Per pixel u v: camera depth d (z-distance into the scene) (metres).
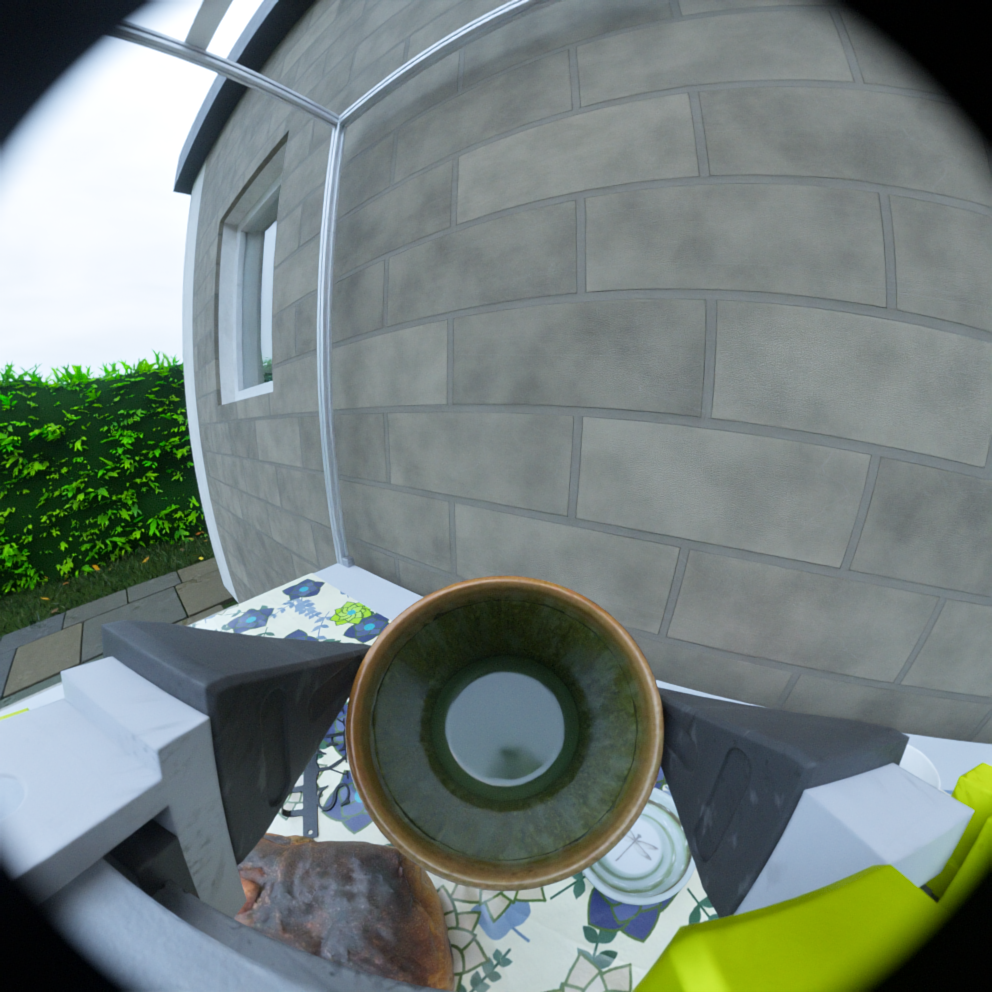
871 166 0.122
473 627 0.103
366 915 0.083
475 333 0.406
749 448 0.278
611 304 0.312
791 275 0.209
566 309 0.338
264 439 0.829
